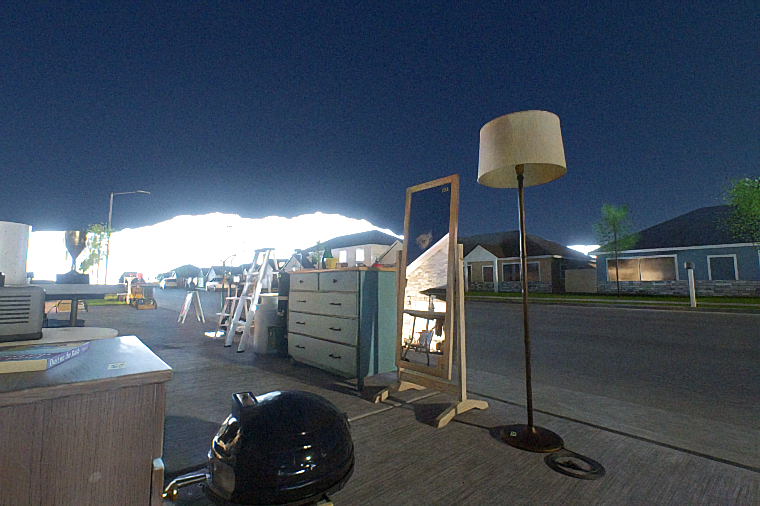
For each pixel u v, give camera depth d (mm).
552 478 1326
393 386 2275
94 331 1172
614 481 1305
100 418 511
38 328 999
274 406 1151
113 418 521
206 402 2183
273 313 3713
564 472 1361
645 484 1285
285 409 1138
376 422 1866
